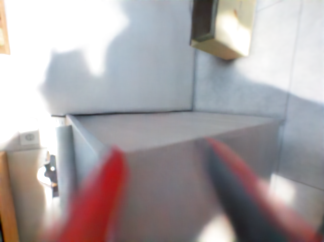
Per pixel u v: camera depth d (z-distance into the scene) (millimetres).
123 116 710
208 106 1079
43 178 645
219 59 982
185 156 286
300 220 701
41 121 812
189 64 1112
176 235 301
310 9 626
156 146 238
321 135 626
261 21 773
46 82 606
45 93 608
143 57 865
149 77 909
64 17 615
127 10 772
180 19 1002
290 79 695
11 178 751
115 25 745
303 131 671
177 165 275
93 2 672
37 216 840
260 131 530
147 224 247
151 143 253
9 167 741
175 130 375
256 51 802
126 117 667
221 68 975
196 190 325
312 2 620
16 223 781
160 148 243
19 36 541
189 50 1093
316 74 625
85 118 600
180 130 376
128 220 222
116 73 779
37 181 819
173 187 276
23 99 569
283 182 745
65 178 391
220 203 56
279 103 735
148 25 859
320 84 618
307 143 663
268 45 756
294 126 695
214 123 520
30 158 788
